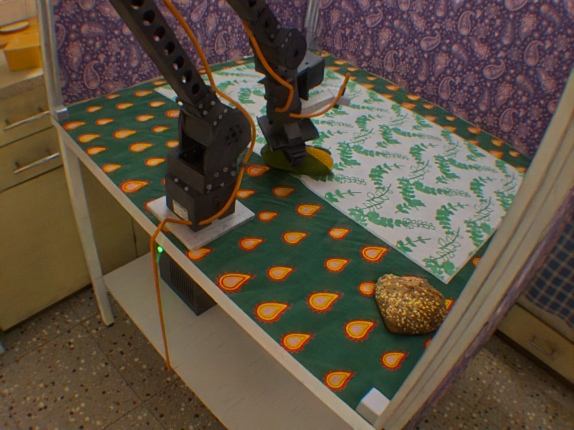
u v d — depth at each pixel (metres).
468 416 1.371
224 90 1.116
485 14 1.003
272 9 1.289
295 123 0.762
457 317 0.337
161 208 0.725
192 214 0.673
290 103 0.718
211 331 1.270
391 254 0.727
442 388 0.420
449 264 0.725
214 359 1.200
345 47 1.384
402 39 1.230
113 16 0.927
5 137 0.971
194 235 0.688
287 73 0.710
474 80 1.116
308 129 0.788
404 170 0.931
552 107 0.980
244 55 1.324
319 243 0.726
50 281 1.336
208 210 0.686
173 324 1.268
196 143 0.697
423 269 0.709
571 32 0.859
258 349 1.245
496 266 0.301
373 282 0.674
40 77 0.956
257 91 1.133
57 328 1.433
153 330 1.241
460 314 0.334
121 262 1.556
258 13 0.620
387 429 0.484
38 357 1.329
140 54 1.056
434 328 0.603
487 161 1.023
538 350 1.451
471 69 1.104
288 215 0.769
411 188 0.882
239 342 1.254
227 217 0.729
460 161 1.000
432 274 0.703
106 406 1.252
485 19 1.010
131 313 1.274
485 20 1.011
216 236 0.698
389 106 1.173
